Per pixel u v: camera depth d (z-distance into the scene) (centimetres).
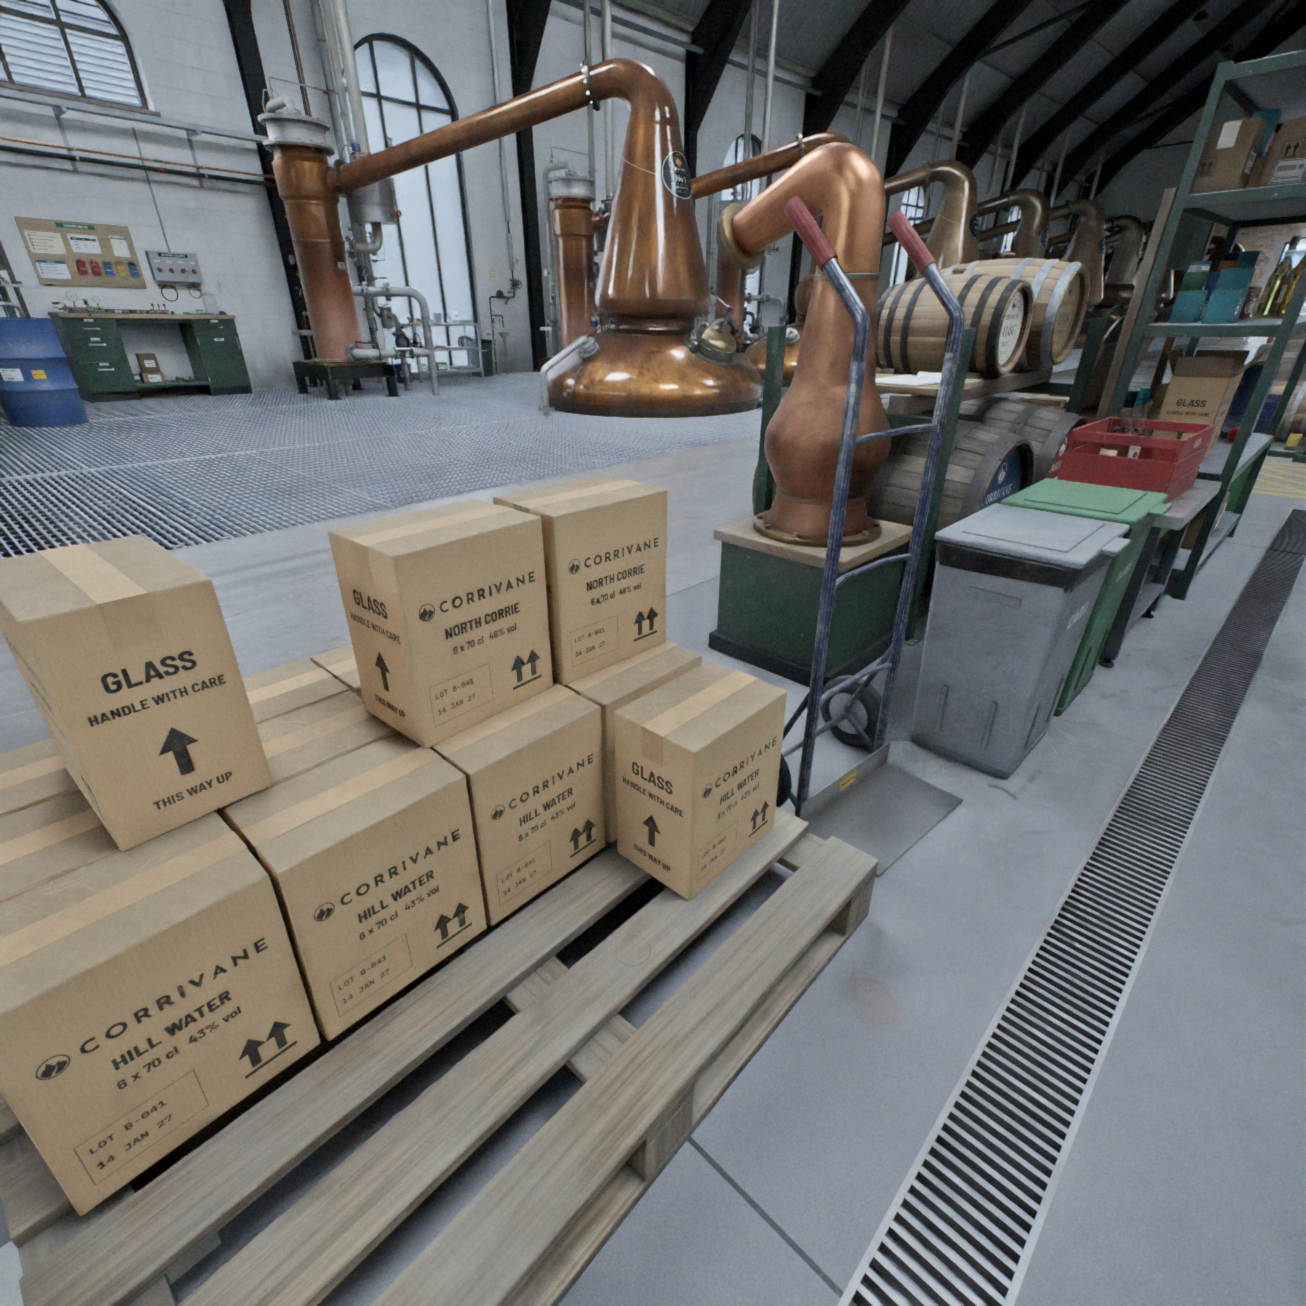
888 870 149.4
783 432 204.2
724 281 1343.6
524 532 110.8
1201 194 246.7
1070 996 123.1
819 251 116.7
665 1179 97.3
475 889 112.1
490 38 1028.4
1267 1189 98.0
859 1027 117.3
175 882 84.2
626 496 124.7
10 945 76.5
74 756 86.6
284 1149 87.6
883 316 272.2
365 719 116.7
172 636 85.4
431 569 99.8
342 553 104.2
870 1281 88.6
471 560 104.6
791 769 181.5
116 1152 82.5
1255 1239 93.0
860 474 203.9
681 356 756.5
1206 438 227.6
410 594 98.4
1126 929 136.3
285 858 87.7
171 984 80.8
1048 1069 112.2
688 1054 97.9
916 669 231.8
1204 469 273.3
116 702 83.2
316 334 861.0
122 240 819.5
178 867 86.4
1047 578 153.1
